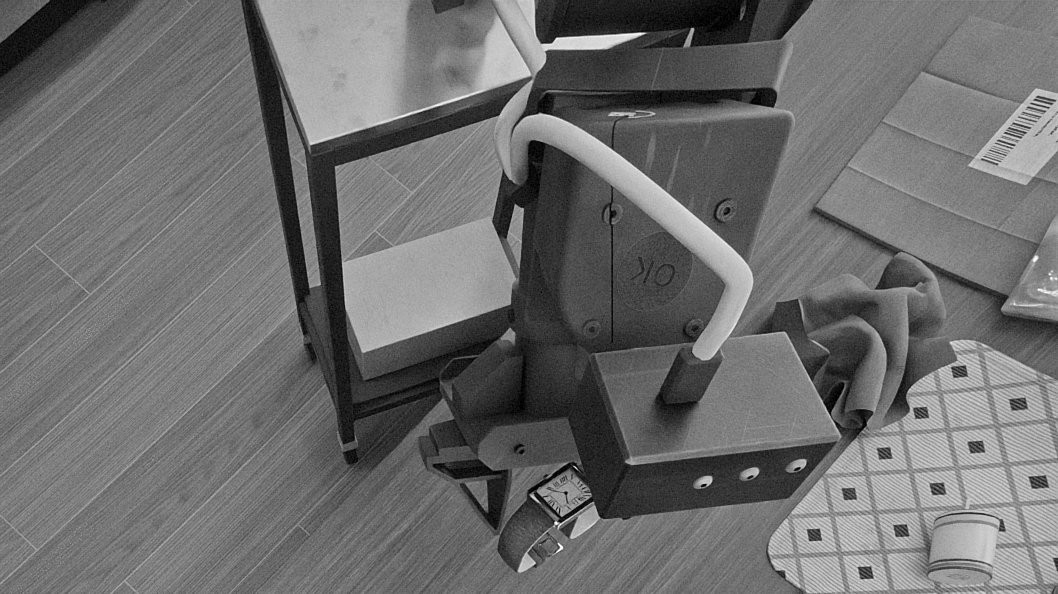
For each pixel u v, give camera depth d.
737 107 0.239
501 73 0.869
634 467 0.227
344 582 0.704
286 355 1.738
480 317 1.412
